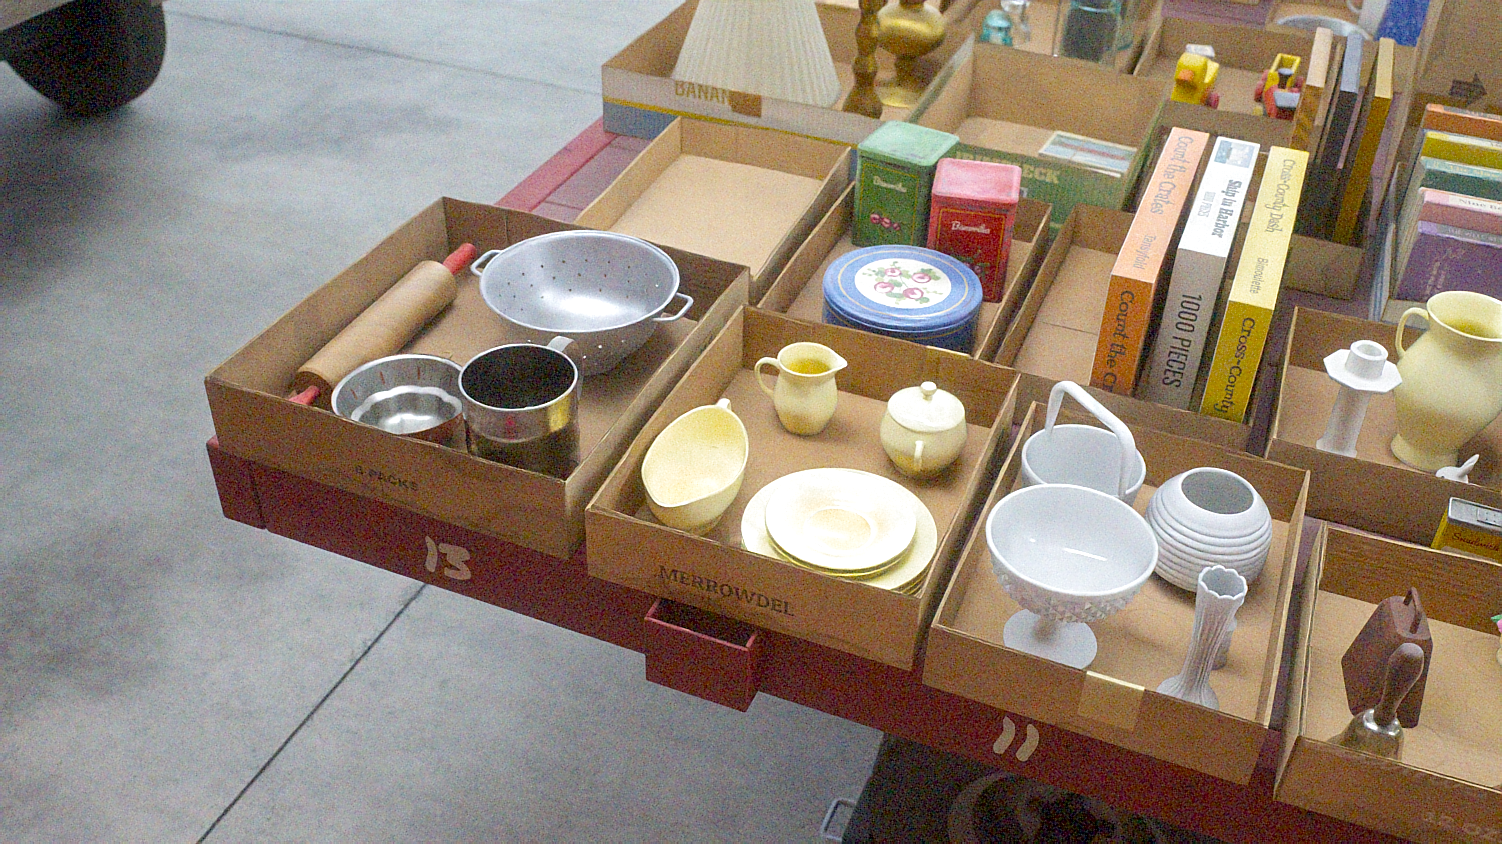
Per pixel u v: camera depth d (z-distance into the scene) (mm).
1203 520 1319
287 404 1437
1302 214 1928
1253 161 1642
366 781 2156
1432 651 1317
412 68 4376
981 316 1776
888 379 1604
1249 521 1319
